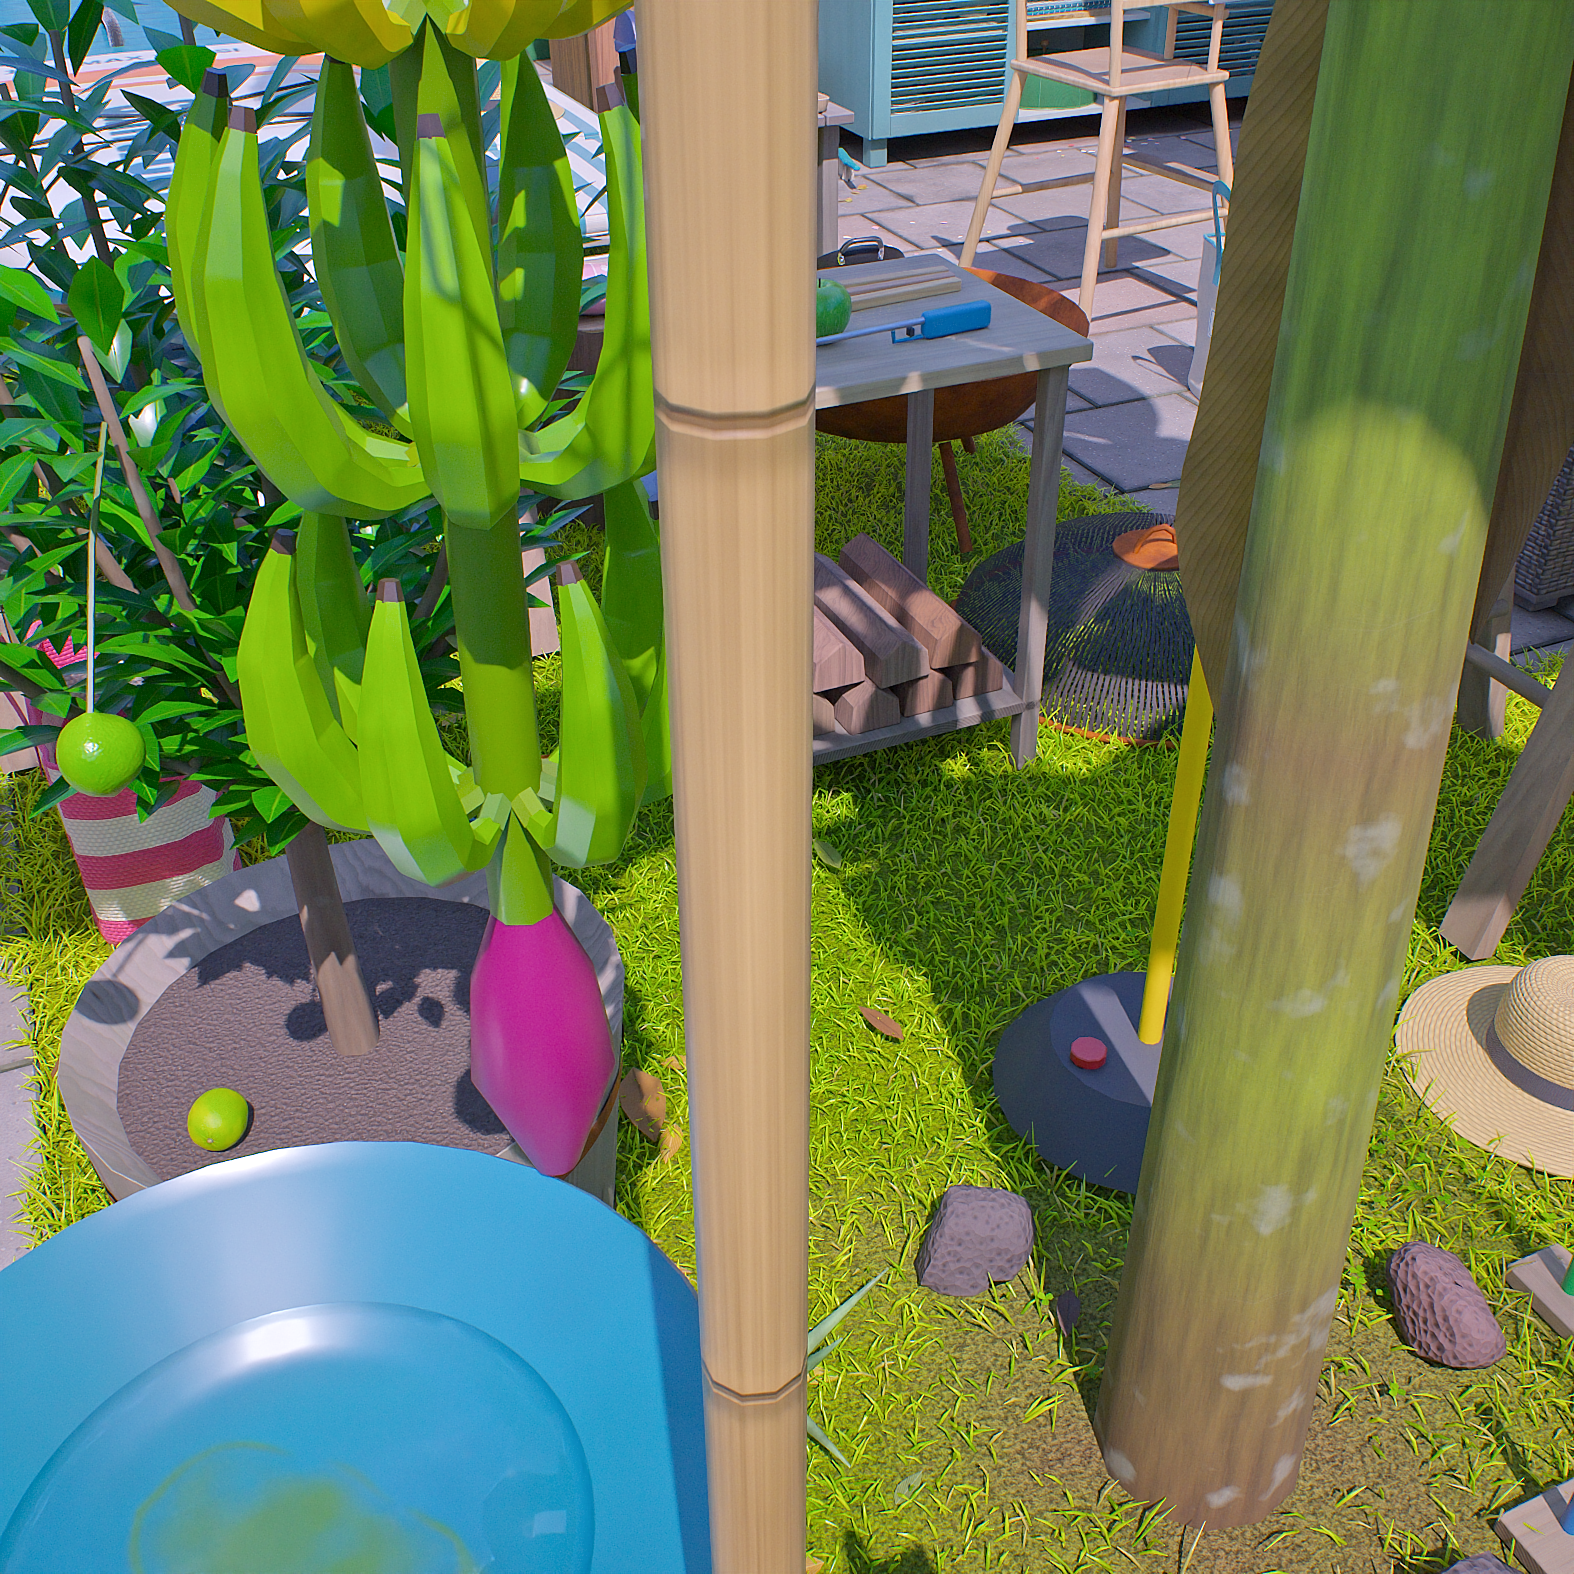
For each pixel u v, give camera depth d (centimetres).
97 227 109.8
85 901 215.4
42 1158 180.9
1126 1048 180.1
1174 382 369.4
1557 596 276.4
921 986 200.5
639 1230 81.1
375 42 48.9
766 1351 36.4
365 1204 84.8
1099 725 247.2
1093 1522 144.0
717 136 21.9
